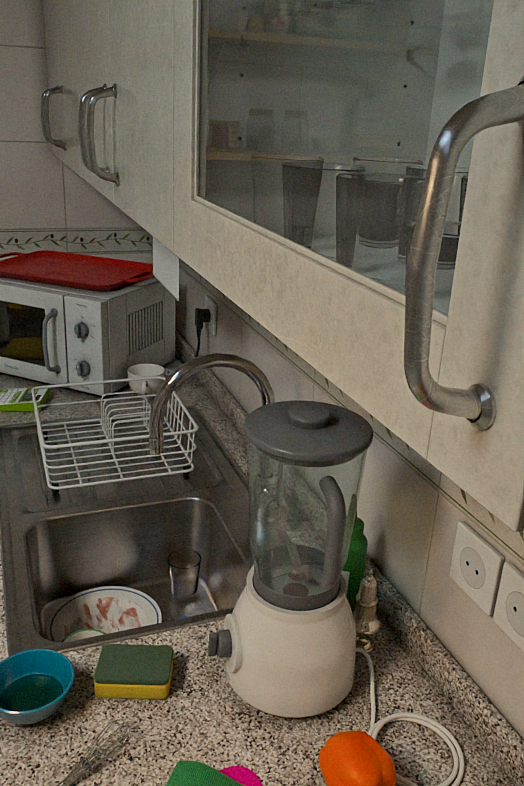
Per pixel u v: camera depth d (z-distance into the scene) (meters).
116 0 1.008
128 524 1.353
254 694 0.893
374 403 0.414
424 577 1.003
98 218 2.221
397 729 0.893
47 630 1.244
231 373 1.750
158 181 0.866
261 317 0.575
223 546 1.307
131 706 0.906
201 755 0.843
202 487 1.435
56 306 1.763
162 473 1.426
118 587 1.362
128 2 0.936
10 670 0.911
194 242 0.741
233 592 1.260
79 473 1.418
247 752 0.851
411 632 1.013
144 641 1.015
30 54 1.996
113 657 0.940
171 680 0.950
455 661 0.938
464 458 0.337
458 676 0.914
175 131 0.772
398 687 0.958
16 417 1.689
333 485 0.764
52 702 0.848
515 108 0.266
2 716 0.848
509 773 0.831
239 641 0.896
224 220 0.642
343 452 0.777
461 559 0.899
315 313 0.478
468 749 0.870
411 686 0.961
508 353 0.301
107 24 1.088
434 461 0.361
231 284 0.640
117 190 1.133
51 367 1.797
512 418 0.302
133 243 2.287
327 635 0.875
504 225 0.297
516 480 0.304
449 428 0.346
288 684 0.872
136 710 0.901
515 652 0.830
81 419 1.689
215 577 1.356
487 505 0.324
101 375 1.774
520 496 0.302
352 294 0.427
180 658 0.988
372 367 0.412
